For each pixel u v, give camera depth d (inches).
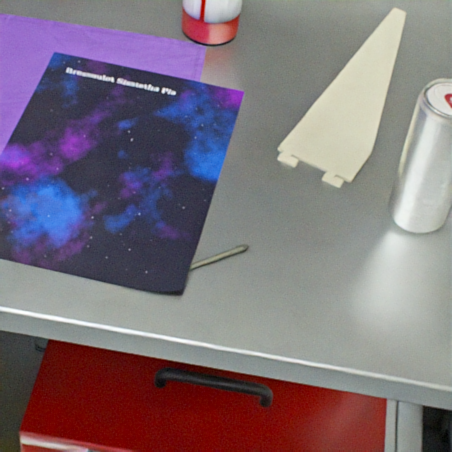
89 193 40.71
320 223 40.89
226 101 45.19
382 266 39.69
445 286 39.32
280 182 42.21
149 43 47.35
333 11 50.40
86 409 54.81
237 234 40.09
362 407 56.54
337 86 46.43
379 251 40.20
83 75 45.39
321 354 36.66
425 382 36.29
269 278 38.76
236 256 39.33
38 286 37.48
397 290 38.96
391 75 47.52
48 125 43.06
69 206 40.15
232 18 46.96
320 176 42.66
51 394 55.22
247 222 40.56
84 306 37.08
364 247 40.26
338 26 49.63
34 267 38.05
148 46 47.20
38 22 47.60
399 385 36.41
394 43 48.94
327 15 50.14
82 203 40.32
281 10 50.06
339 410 56.27
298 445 54.58
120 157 42.20
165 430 54.42
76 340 37.22
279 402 56.24
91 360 56.90
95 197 40.59
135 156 42.32
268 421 55.38
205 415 55.26
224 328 37.02
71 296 37.32
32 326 37.02
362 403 56.71
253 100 45.44
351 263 39.65
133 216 40.11
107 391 55.68
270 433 54.90
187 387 56.33
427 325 37.98
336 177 42.53
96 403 55.11
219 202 41.13
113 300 37.38
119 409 55.00
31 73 45.19
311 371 36.56
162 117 44.06
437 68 48.19
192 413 55.26
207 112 44.58
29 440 53.91
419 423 65.29
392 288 39.01
